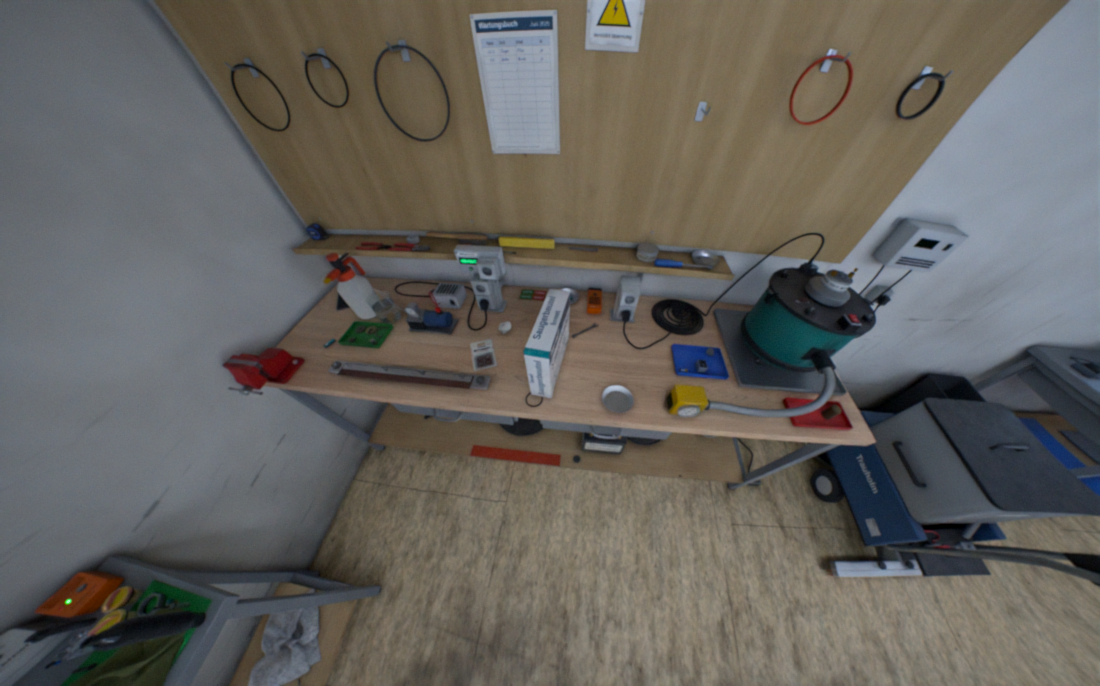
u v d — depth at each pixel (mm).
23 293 480
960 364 1398
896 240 880
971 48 518
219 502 877
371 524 1408
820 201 848
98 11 531
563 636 1146
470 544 1371
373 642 1098
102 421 592
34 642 463
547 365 759
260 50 650
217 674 829
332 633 974
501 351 1042
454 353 1032
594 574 1301
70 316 534
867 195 809
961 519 903
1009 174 696
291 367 957
